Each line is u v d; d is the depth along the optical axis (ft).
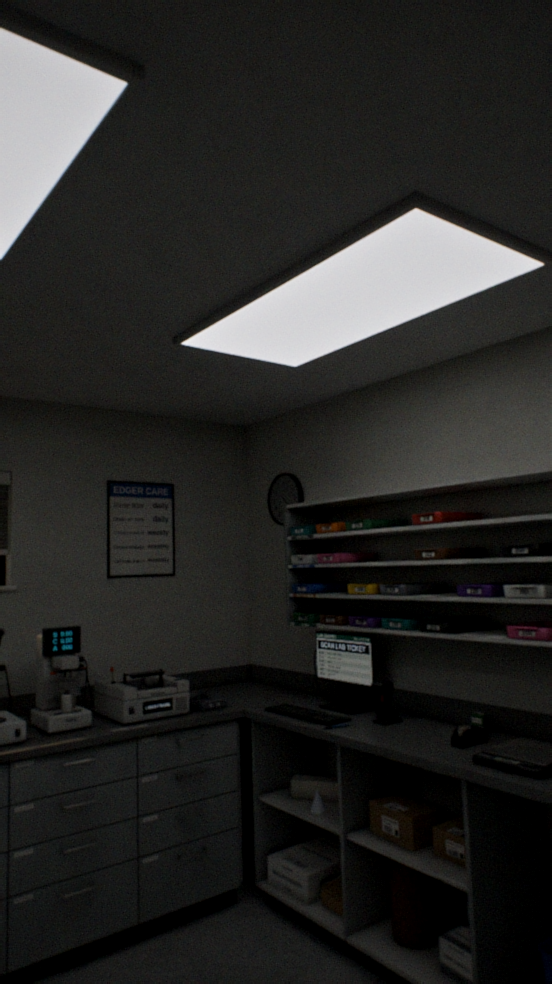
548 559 7.309
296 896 9.731
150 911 9.350
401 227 5.626
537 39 3.746
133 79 3.821
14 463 10.908
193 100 4.150
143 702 9.883
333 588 10.720
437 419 9.763
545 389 8.410
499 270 6.522
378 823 8.782
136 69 3.818
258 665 12.984
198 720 10.030
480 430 9.160
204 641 12.654
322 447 11.786
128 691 9.768
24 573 10.819
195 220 5.582
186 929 9.715
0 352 8.752
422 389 10.014
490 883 7.393
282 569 12.558
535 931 7.773
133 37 3.645
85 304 7.266
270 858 10.223
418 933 8.370
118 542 11.813
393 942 8.531
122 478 12.009
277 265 6.464
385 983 8.328
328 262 6.237
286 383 10.659
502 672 8.732
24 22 3.445
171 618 12.295
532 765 6.876
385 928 8.864
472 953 7.165
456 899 9.108
